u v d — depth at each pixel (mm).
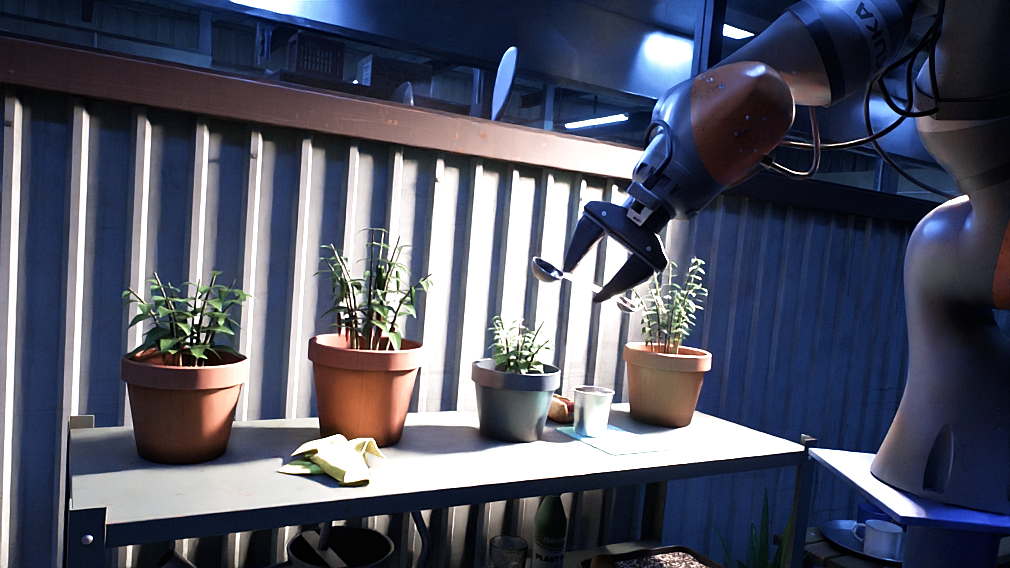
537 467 1156
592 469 1169
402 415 1211
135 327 1237
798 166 11101
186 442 1020
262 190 1327
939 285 1091
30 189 1151
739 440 1446
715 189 900
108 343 1230
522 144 1553
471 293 1552
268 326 1360
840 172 10424
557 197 1648
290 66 3859
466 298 1548
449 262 1532
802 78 932
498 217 1578
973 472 1023
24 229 1153
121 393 1245
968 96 972
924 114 991
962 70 961
